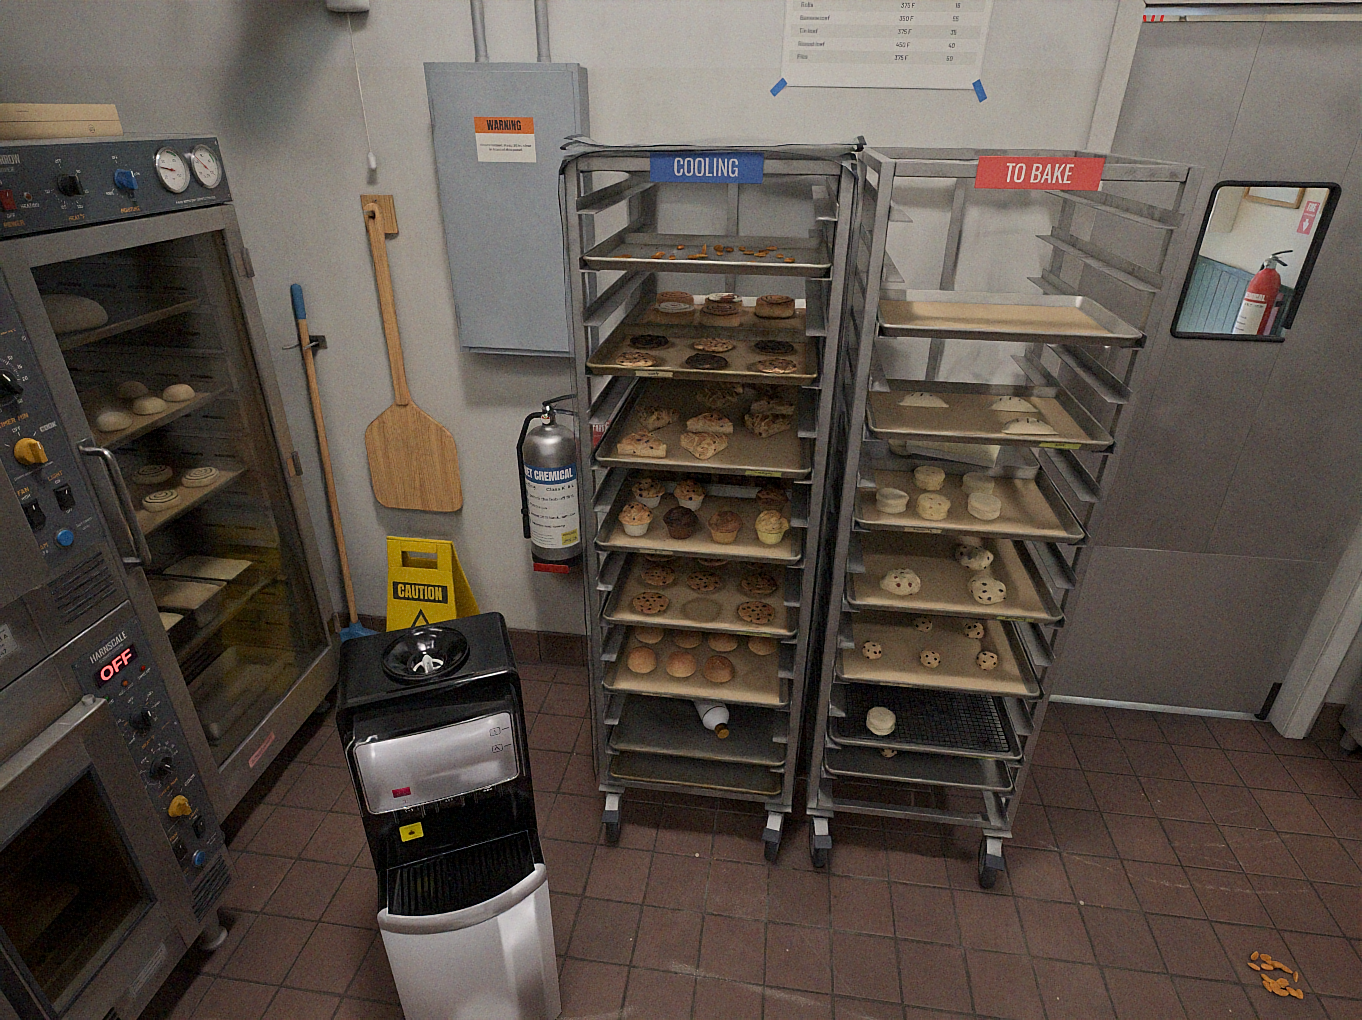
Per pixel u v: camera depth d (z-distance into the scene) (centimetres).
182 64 201.6
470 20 187.8
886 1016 171.1
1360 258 190.9
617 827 206.8
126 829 142.9
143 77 204.4
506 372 228.9
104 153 151.5
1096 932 189.0
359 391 238.5
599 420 157.7
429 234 213.2
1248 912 194.1
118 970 143.3
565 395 218.0
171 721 157.8
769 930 188.8
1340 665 235.7
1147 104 182.3
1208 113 181.5
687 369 147.5
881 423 156.6
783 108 187.3
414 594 241.6
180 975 177.8
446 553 237.1
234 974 178.1
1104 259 155.0
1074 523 157.9
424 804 142.8
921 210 193.5
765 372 153.1
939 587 176.1
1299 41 173.1
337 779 230.0
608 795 207.6
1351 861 207.7
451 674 135.7
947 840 212.6
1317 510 221.3
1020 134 183.0
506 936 146.7
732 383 201.1
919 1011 172.1
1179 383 210.4
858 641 190.8
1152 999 174.8
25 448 121.7
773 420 175.9
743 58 183.6
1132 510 228.9
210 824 171.3
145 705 150.8
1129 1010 172.7
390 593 242.7
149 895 149.5
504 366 228.1
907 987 176.8
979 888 199.5
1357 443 211.3
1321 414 209.1
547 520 228.0
